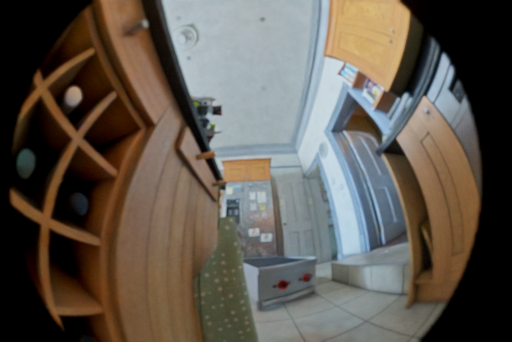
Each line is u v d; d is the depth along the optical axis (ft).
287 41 4.525
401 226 3.313
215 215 2.233
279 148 12.626
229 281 1.307
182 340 0.515
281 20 3.386
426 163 0.658
